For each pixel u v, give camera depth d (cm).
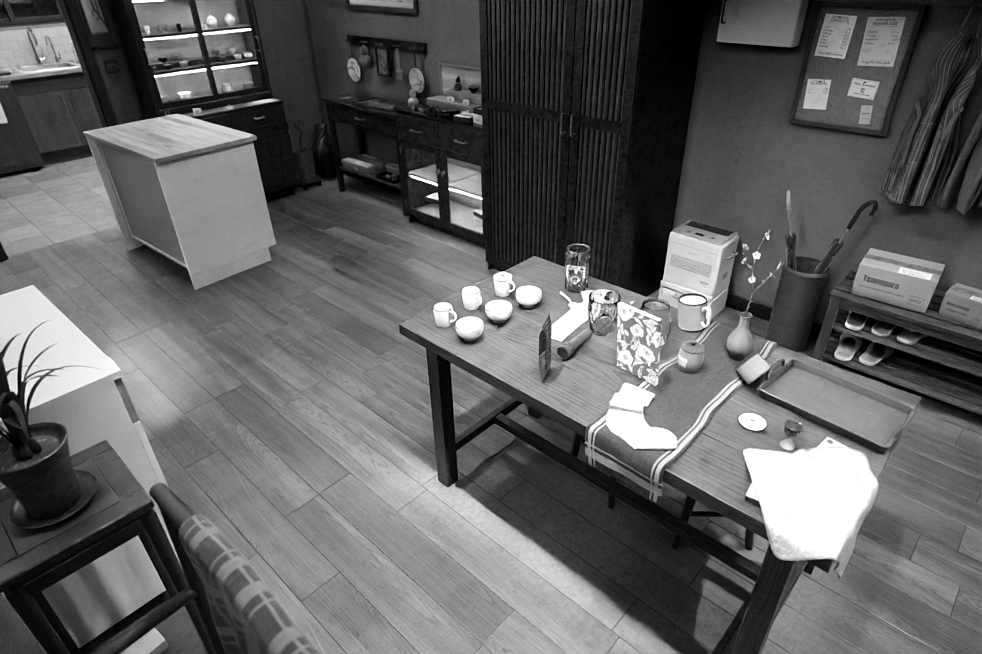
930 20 243.4
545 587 202.3
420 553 214.7
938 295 274.4
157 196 374.9
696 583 202.6
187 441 266.4
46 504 128.5
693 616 192.6
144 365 316.6
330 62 529.8
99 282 398.7
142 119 462.6
